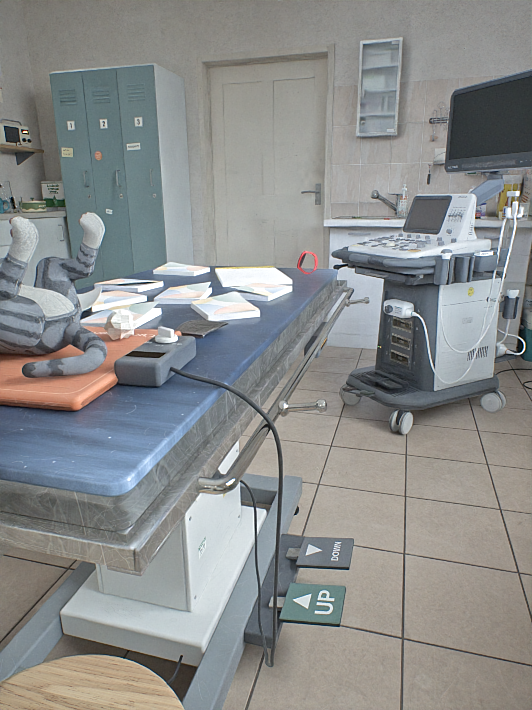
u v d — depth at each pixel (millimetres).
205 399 566
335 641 1152
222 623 1068
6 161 3745
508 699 1016
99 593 1133
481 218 2921
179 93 3558
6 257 559
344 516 1604
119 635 1055
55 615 1093
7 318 598
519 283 3013
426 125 3294
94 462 431
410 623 1199
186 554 1032
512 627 1185
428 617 1216
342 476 1835
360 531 1532
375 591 1298
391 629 1183
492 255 1965
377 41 3132
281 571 1223
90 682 573
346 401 2443
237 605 1115
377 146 3409
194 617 1066
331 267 3286
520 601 1261
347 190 3543
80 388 557
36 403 536
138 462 430
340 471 1869
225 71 3638
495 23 3044
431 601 1264
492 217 3197
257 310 956
